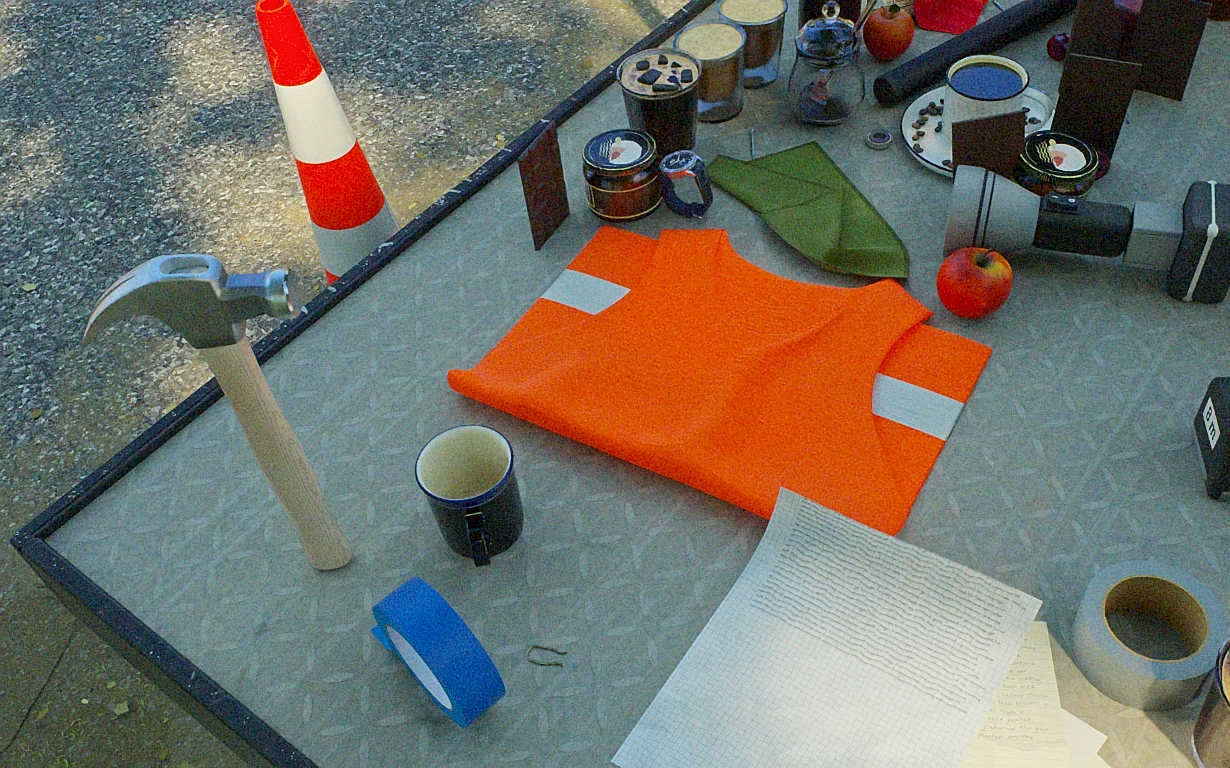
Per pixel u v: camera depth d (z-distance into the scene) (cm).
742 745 84.0
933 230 119.9
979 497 97.0
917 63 133.7
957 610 89.1
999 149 114.4
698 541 96.4
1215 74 133.9
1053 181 113.1
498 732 86.4
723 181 126.8
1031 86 134.7
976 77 124.8
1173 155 124.7
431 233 126.3
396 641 87.1
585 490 101.0
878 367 106.2
